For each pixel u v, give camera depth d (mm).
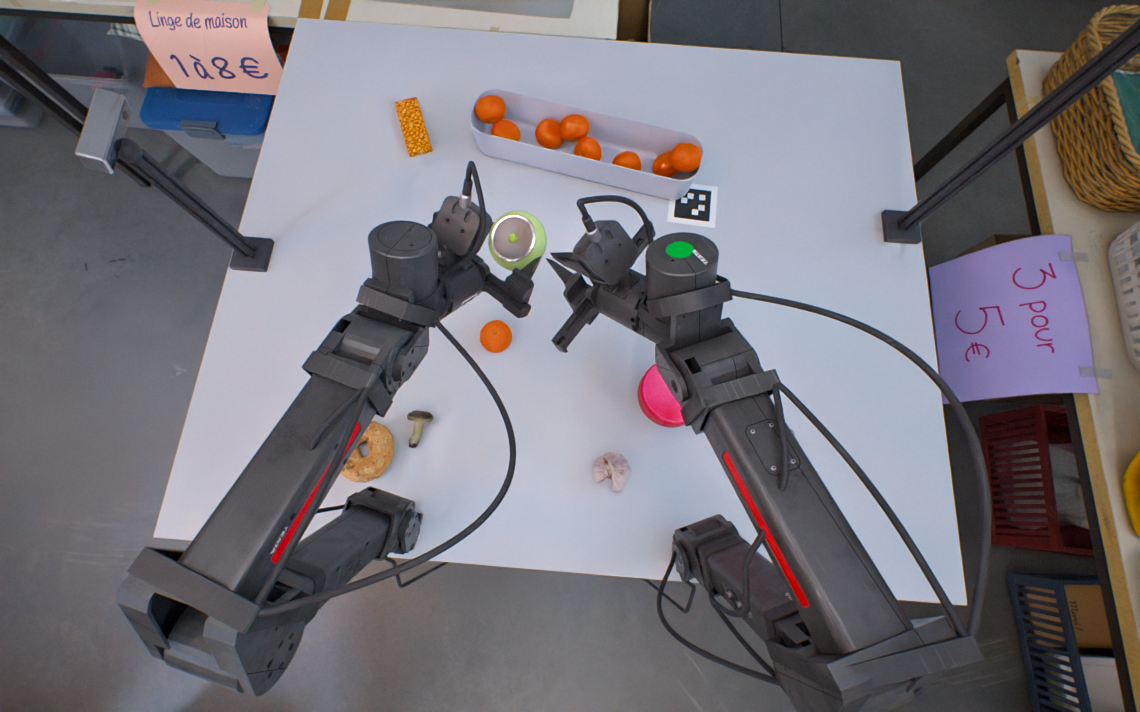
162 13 1094
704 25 2048
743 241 873
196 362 1651
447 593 1475
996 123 1936
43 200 1804
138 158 605
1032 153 1032
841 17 2067
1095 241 969
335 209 881
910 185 906
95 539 1504
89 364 1646
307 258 856
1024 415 1460
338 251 860
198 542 342
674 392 449
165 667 1416
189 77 1196
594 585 1485
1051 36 2052
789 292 848
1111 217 984
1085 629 1444
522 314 562
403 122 913
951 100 1962
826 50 2021
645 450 776
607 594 1479
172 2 1100
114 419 1599
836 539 348
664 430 784
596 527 745
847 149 925
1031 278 970
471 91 951
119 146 580
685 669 1429
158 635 336
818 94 957
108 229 1776
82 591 1466
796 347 823
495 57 972
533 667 1426
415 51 974
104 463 1563
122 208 1799
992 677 1432
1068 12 2087
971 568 1508
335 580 486
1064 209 987
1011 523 1462
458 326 826
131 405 1612
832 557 343
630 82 960
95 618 1447
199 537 344
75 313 1692
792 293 848
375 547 573
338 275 848
